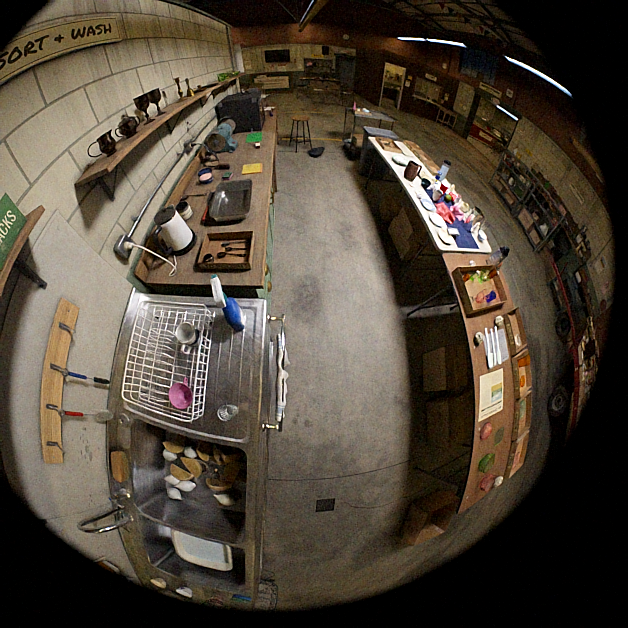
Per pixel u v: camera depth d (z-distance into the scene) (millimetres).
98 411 416
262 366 668
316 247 2042
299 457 1031
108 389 548
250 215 1082
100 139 416
